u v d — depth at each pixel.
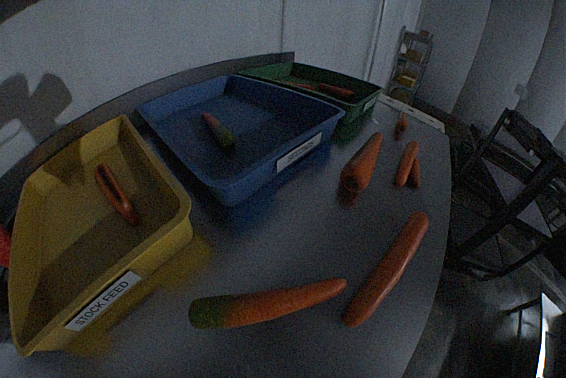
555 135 1.064
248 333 0.142
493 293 0.772
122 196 0.209
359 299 0.151
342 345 0.135
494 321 0.620
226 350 0.128
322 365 0.122
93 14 0.159
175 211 0.224
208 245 0.203
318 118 0.382
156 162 0.209
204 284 0.171
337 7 0.692
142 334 0.122
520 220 0.470
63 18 0.111
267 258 0.198
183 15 0.317
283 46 0.634
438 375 0.504
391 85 2.641
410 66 2.796
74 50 0.173
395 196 0.270
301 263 0.196
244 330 0.144
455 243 0.920
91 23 0.169
